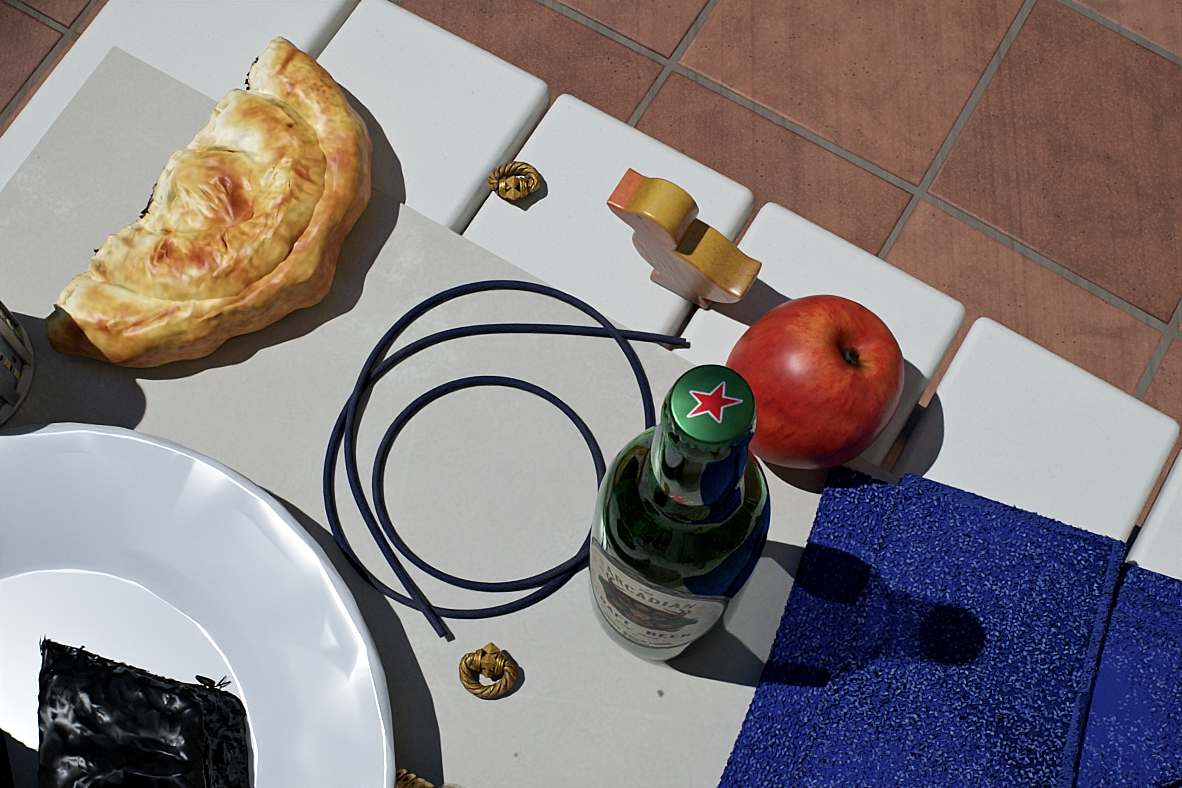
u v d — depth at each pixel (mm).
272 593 662
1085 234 1527
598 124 756
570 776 661
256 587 664
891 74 1581
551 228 740
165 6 778
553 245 737
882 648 656
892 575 667
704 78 1582
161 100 759
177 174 708
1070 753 640
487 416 709
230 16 776
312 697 649
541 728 667
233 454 705
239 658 664
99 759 620
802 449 658
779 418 652
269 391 714
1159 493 710
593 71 1584
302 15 776
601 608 635
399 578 683
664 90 1576
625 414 709
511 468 702
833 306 662
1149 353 1490
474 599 684
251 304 696
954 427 709
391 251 734
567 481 700
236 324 703
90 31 775
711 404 474
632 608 596
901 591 665
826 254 735
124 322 693
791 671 660
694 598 567
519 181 735
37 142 756
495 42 1595
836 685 650
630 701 671
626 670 675
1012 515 675
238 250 694
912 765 638
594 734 666
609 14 1603
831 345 651
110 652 669
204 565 669
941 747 641
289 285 699
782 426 653
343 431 708
